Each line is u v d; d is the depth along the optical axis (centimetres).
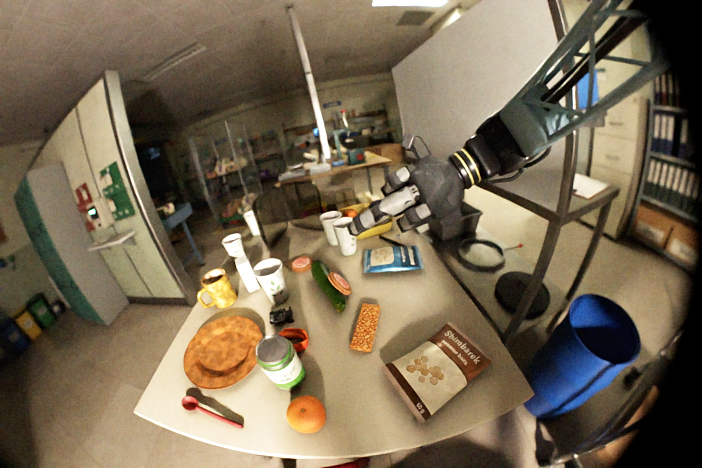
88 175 123.6
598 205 25.1
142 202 131.0
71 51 86.3
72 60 97.2
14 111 79.8
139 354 111.5
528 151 15.1
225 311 52.9
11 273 105.6
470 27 39.8
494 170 20.5
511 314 59.1
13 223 120.3
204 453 51.2
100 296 144.6
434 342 27.4
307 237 85.2
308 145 632.9
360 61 433.3
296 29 185.4
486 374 19.9
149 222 135.6
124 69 171.8
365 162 178.6
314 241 80.6
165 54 190.1
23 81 64.2
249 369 32.9
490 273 85.6
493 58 37.7
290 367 26.4
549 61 7.2
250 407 26.4
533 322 49.3
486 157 21.0
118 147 113.3
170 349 40.6
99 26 85.0
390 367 27.2
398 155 500.4
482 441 32.6
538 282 39.0
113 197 129.2
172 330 137.1
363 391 26.1
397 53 386.4
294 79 506.6
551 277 79.1
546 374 29.3
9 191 114.9
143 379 90.3
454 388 19.0
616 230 53.0
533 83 10.1
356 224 32.3
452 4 159.3
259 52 288.9
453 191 24.5
